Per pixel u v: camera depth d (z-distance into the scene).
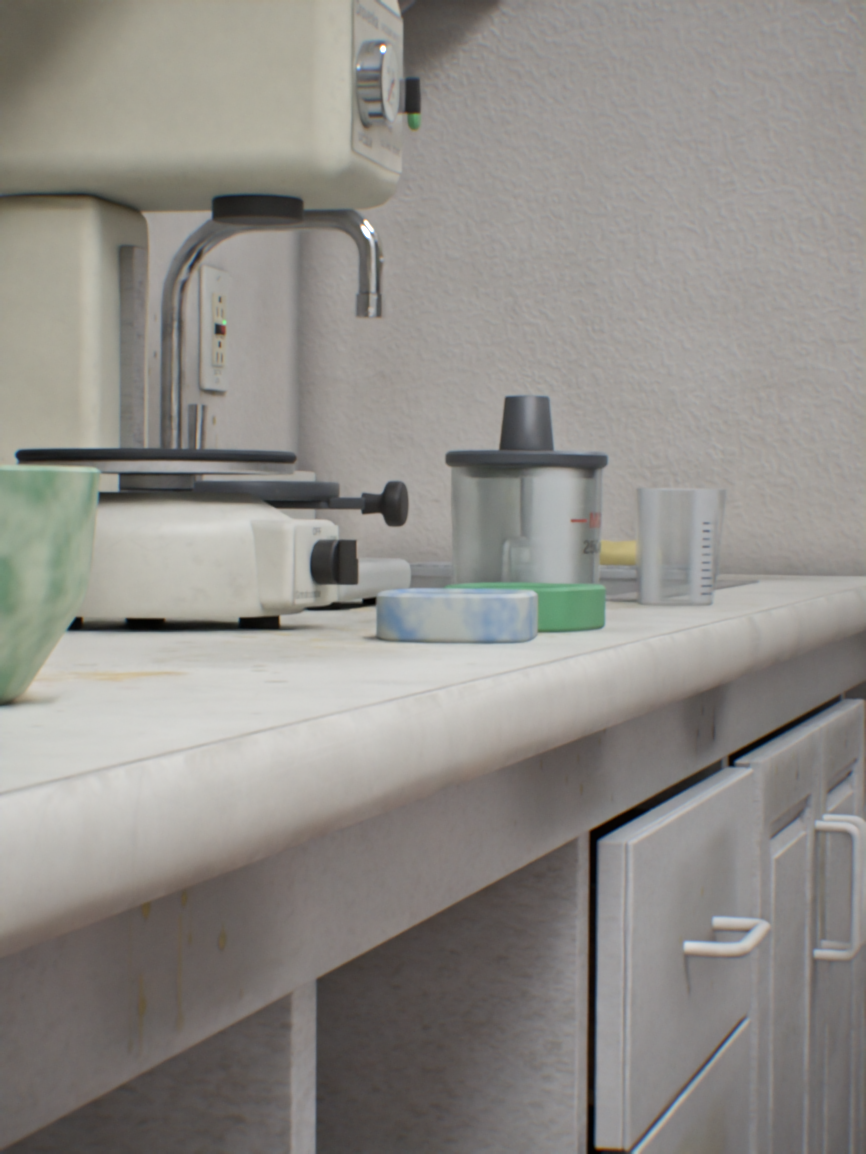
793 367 2.757
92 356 1.794
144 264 1.854
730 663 1.616
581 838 1.413
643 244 2.793
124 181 1.765
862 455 2.742
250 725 0.833
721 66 2.769
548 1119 1.415
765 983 1.910
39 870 0.632
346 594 1.729
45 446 1.798
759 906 1.880
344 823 0.878
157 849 0.707
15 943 0.627
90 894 0.665
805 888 2.117
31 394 1.799
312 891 0.970
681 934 1.579
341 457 2.878
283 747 0.812
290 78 1.731
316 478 2.886
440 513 2.853
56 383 1.796
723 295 2.774
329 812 0.854
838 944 2.209
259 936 0.914
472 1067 1.425
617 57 2.796
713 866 1.686
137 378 1.842
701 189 2.777
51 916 0.644
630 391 2.800
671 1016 1.551
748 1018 1.844
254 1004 0.910
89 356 1.793
